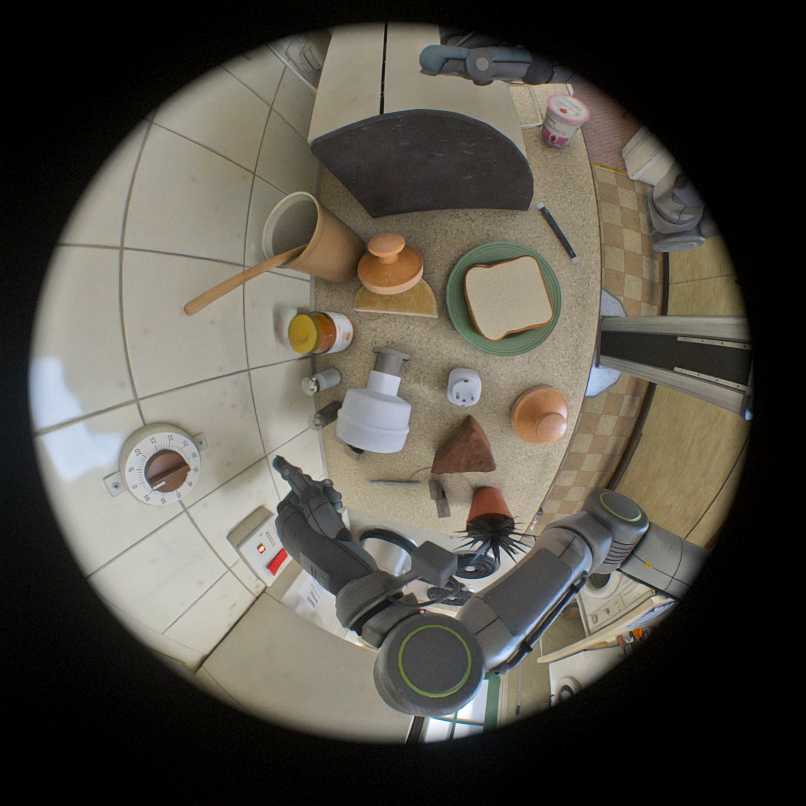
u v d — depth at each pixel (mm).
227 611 173
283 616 217
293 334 281
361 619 97
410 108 93
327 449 459
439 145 128
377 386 294
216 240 171
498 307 241
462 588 302
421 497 408
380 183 198
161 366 144
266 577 236
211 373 204
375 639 88
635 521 131
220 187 146
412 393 354
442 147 130
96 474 74
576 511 1107
